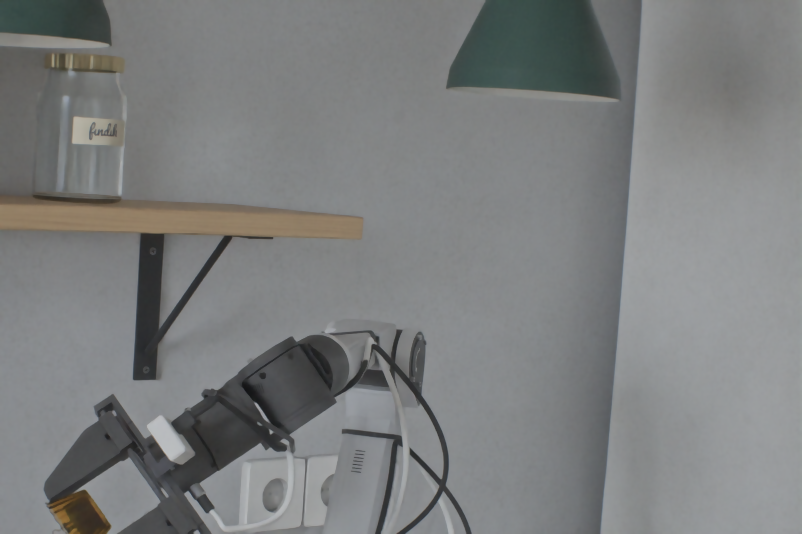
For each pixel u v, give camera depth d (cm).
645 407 219.1
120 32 178.3
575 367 227.3
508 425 220.9
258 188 191.9
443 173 208.5
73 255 178.4
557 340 224.5
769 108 203.0
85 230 153.2
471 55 165.3
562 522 229.7
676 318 214.9
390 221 204.3
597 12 221.6
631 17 225.7
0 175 171.9
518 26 163.2
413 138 204.9
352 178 199.9
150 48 180.8
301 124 194.4
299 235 168.0
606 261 228.4
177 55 183.0
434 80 205.7
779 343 202.9
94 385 182.0
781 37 201.2
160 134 183.0
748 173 205.7
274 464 196.7
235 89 188.2
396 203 204.5
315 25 193.8
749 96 205.2
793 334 201.3
